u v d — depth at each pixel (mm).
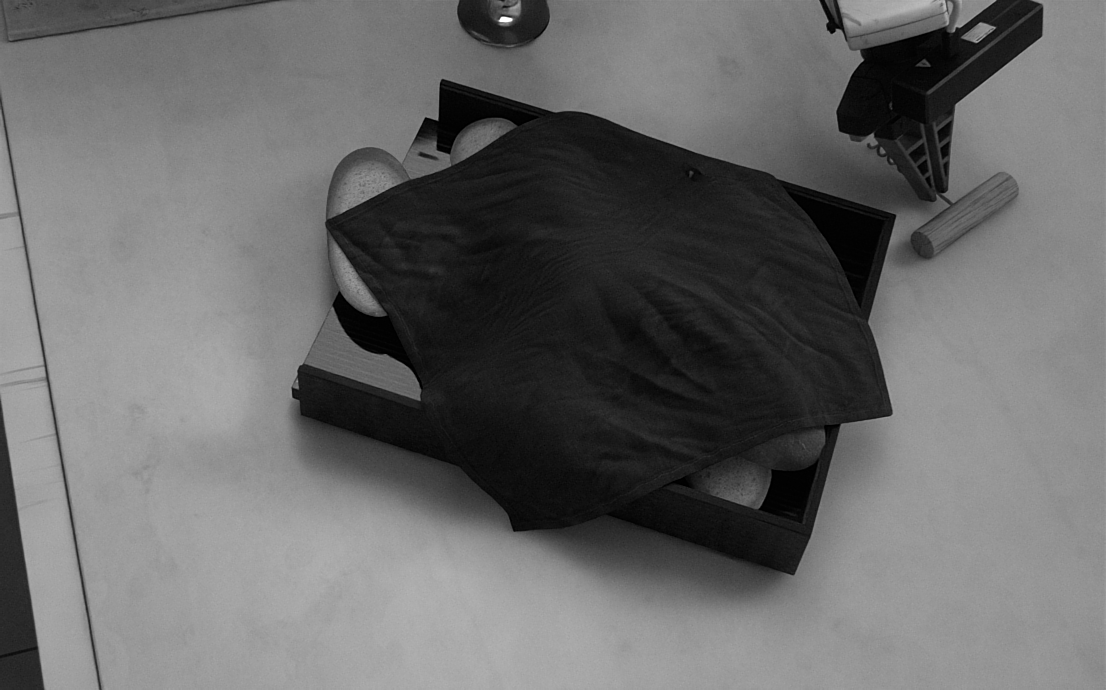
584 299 1039
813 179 1233
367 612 1017
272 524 1045
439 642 1010
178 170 1192
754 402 1026
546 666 1007
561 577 1040
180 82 1237
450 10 1299
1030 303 1186
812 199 1149
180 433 1075
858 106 1146
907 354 1153
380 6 1295
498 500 1056
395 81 1254
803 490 1061
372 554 1039
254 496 1055
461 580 1034
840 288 1095
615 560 1049
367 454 1077
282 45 1265
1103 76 1314
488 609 1025
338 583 1026
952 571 1064
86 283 1133
